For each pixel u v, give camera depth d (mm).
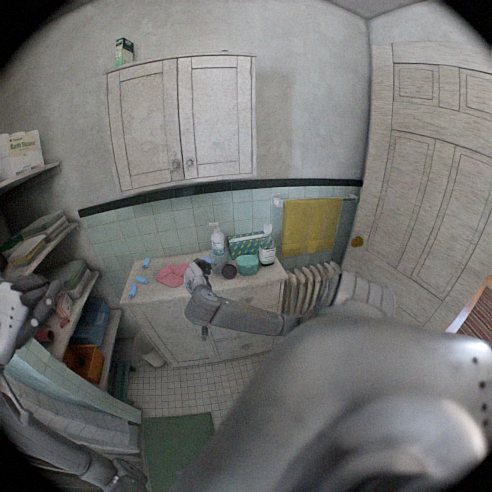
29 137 348
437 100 365
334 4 416
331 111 842
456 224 484
